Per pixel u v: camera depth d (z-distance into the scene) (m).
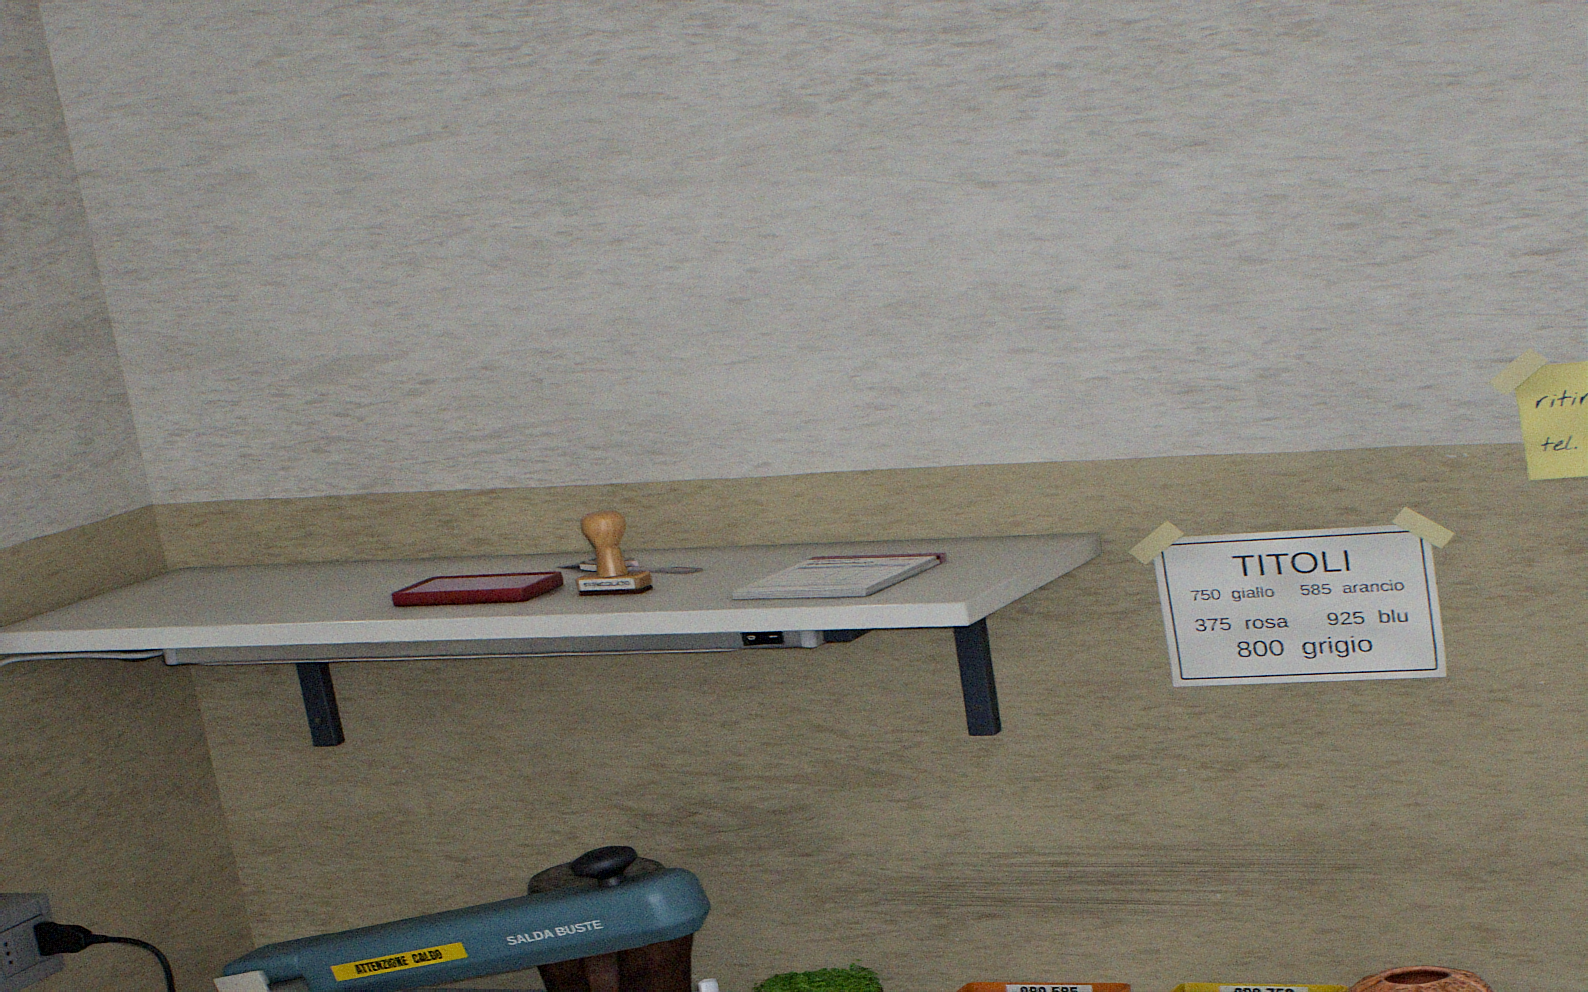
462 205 2.969
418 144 2.960
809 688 3.044
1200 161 2.739
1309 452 2.805
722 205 2.889
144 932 3.198
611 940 2.855
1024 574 2.741
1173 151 2.743
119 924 3.163
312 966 2.964
